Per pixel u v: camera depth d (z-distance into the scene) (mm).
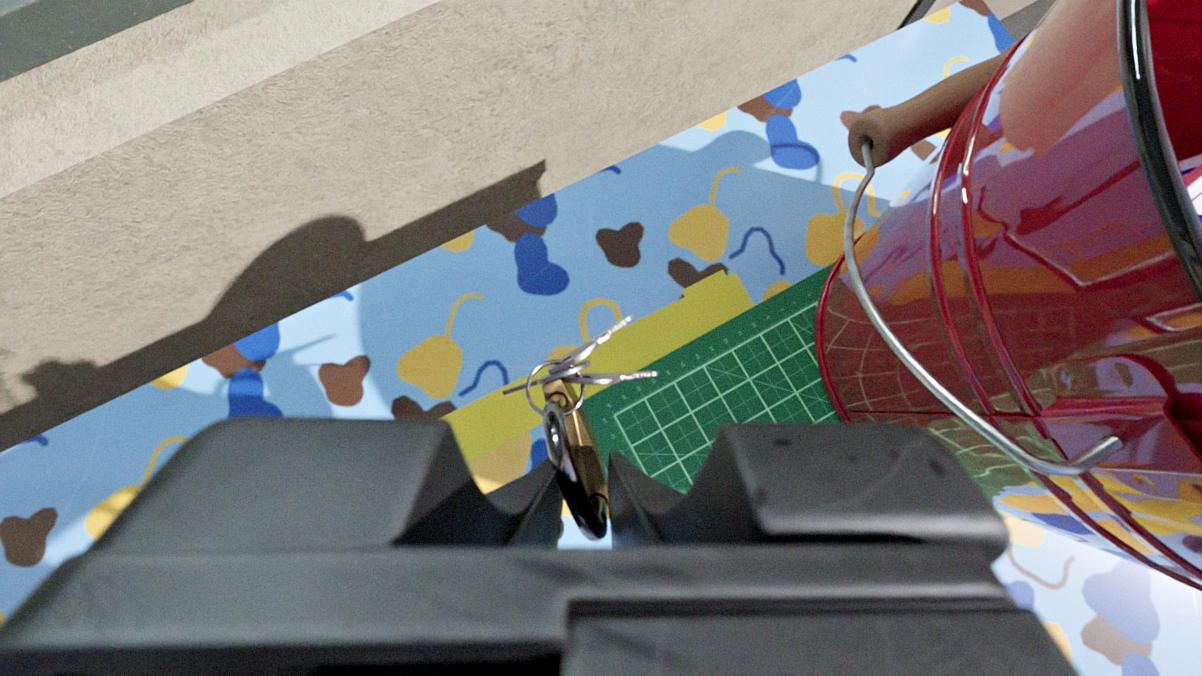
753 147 380
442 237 808
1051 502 182
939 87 251
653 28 625
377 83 488
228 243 574
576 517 115
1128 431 121
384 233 715
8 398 613
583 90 662
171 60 428
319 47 433
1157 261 107
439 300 351
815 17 804
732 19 694
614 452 140
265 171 511
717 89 846
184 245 542
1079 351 133
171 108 419
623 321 167
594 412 334
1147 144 102
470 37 496
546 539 102
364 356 342
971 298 170
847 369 296
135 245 509
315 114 482
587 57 610
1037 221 138
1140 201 108
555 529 121
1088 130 121
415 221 729
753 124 384
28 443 327
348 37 436
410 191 662
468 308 350
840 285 312
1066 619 314
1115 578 320
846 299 293
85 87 422
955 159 189
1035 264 140
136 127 415
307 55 431
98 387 687
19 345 547
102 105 418
